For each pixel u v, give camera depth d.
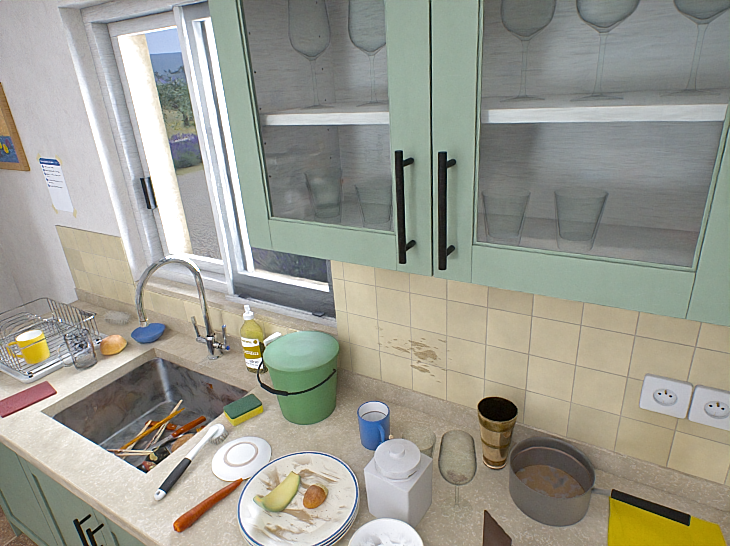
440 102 0.636
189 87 1.391
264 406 1.376
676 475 0.991
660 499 1.002
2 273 2.488
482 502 1.024
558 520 0.948
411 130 0.673
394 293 1.215
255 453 1.179
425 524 0.984
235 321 1.618
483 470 1.105
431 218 0.710
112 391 1.622
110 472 1.176
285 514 0.997
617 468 1.057
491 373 1.149
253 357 1.505
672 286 0.571
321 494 1.010
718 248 0.532
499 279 0.686
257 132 0.829
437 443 1.195
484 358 1.144
